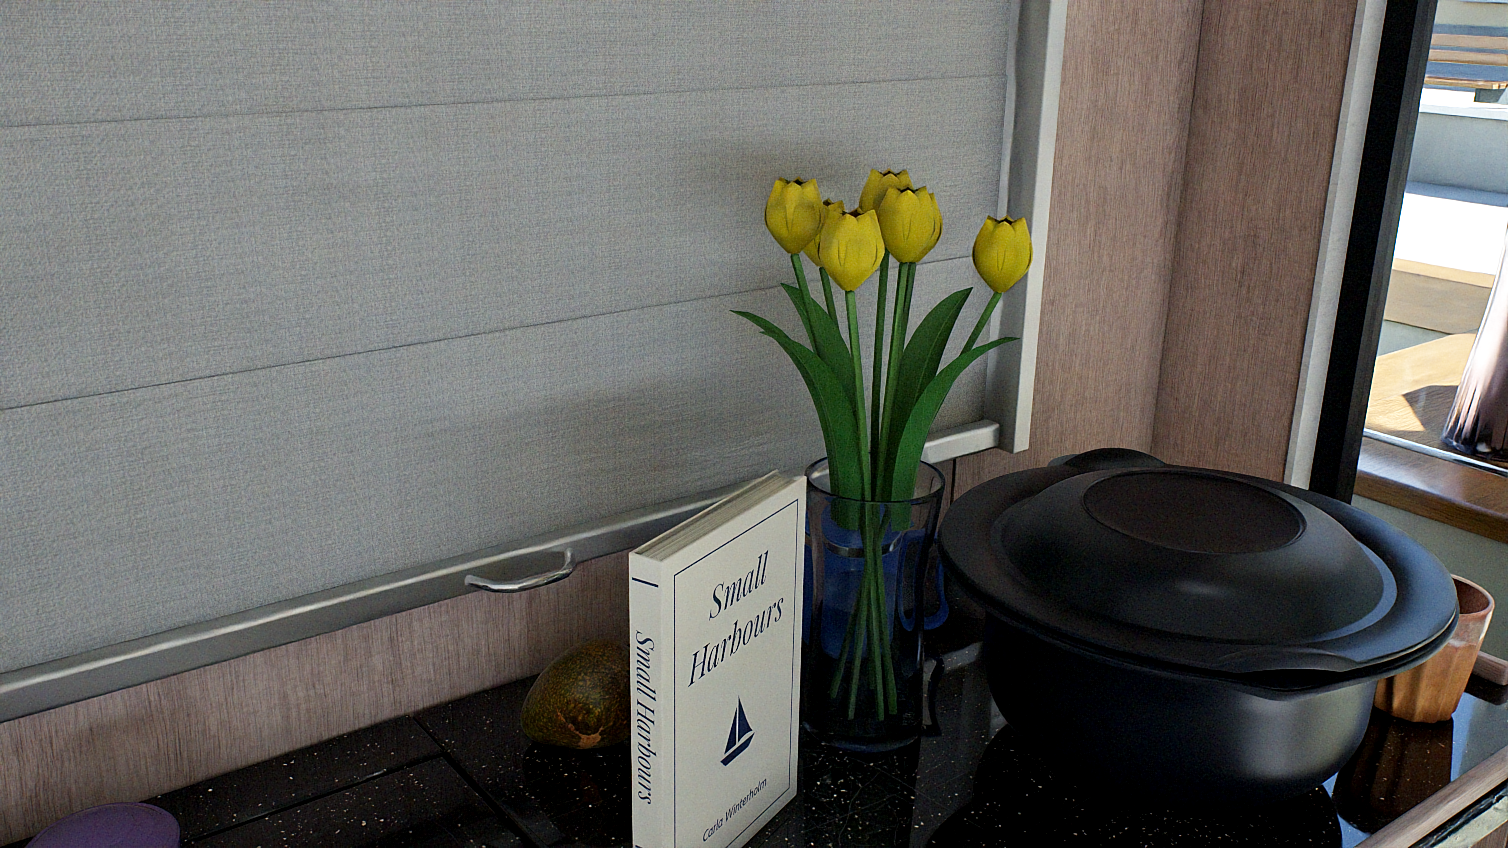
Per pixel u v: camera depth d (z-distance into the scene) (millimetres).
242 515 847
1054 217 1264
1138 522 886
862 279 771
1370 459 1521
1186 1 1295
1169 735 817
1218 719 807
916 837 851
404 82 839
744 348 1055
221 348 813
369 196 843
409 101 844
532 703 923
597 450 997
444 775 907
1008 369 1224
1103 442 1406
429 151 859
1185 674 764
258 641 857
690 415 1041
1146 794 844
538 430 961
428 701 991
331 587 897
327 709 943
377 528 906
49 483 773
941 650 1083
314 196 822
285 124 800
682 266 1001
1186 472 966
